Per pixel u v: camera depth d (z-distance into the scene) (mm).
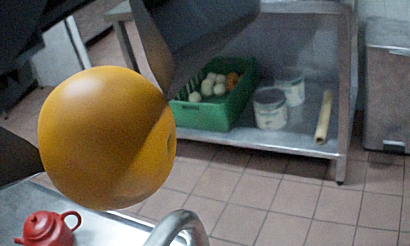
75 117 132
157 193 1753
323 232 1345
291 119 1689
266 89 1678
